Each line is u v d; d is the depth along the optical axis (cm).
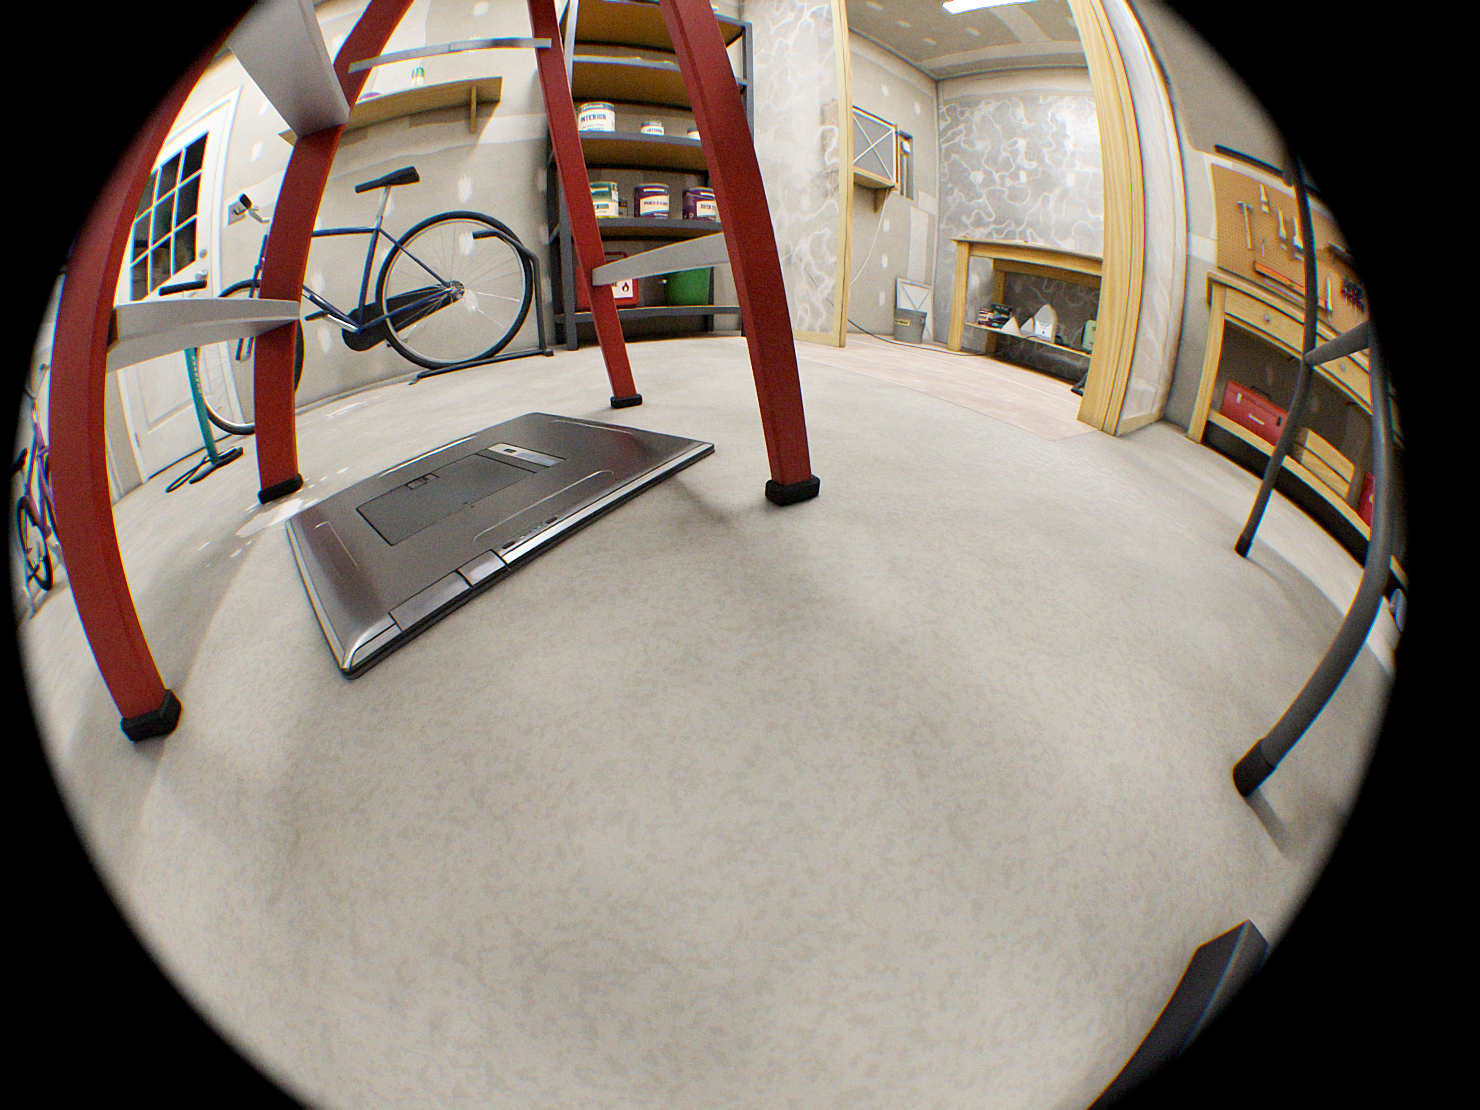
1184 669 17.8
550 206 156.5
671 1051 6.8
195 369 54.4
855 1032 7.0
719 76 19.5
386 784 14.7
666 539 34.7
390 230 127.4
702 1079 5.7
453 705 19.7
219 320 16.6
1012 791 14.7
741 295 30.1
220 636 20.0
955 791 15.5
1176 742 13.4
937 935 9.8
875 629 25.4
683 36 16.5
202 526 37.8
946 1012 6.8
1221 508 45.0
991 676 21.2
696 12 15.3
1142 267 54.9
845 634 25.2
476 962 8.7
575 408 73.7
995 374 152.8
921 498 41.8
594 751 18.3
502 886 11.9
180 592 23.3
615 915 11.6
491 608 26.9
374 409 96.0
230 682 16.6
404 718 18.4
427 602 25.1
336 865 10.2
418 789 15.0
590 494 38.6
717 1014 8.2
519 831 14.3
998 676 21.1
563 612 26.9
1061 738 16.6
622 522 37.2
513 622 25.8
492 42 25.0
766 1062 6.3
